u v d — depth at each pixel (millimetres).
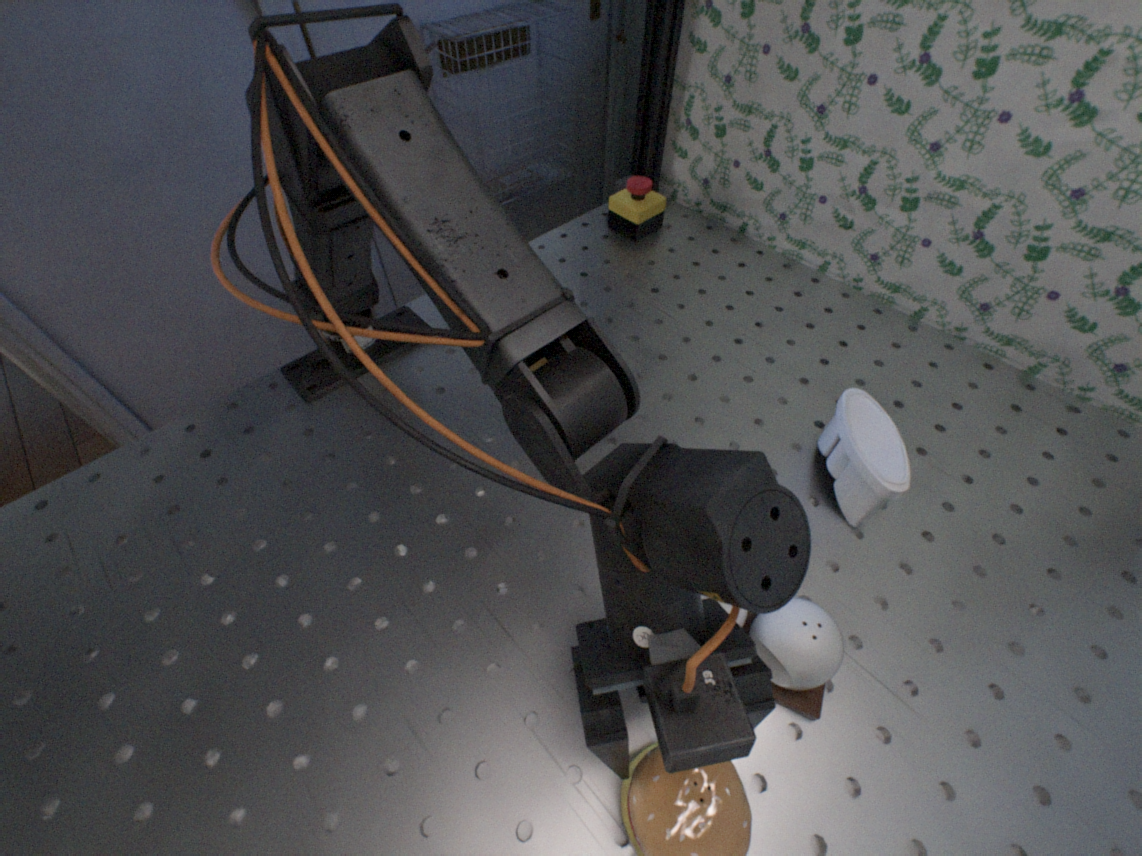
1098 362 598
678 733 231
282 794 384
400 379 649
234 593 478
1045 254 580
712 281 777
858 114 641
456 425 603
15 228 968
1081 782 390
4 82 855
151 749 402
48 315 1079
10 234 968
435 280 250
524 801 382
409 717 416
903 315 729
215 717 415
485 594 478
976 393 636
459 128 1449
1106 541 513
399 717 416
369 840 368
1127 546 510
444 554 503
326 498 542
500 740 406
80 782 388
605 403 276
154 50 949
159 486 550
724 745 226
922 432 598
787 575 237
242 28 1011
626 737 290
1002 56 520
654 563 262
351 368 646
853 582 486
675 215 893
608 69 1649
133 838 368
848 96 638
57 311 1085
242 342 1392
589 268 796
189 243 1170
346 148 264
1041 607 472
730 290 763
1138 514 532
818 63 642
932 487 552
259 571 492
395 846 366
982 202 597
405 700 423
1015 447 585
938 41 550
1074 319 593
